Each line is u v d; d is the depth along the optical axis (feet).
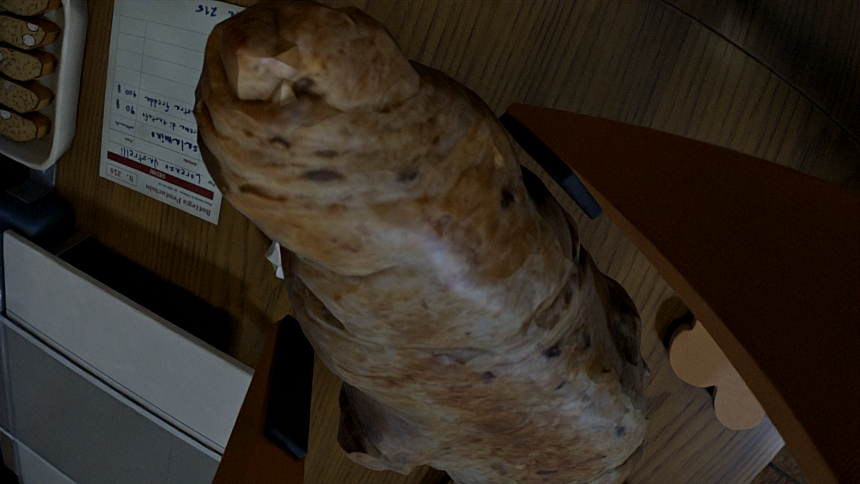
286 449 0.295
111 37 1.252
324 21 0.203
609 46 0.810
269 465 0.280
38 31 1.263
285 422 0.299
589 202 0.217
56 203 1.546
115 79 1.306
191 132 1.285
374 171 0.221
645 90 0.813
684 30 0.724
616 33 0.792
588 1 0.789
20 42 1.304
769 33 0.634
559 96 0.899
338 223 0.230
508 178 0.240
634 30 0.773
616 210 0.171
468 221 0.234
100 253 1.610
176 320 1.592
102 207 1.525
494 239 0.240
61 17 1.270
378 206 0.227
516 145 0.981
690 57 0.741
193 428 1.453
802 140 0.682
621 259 0.976
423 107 0.220
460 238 0.236
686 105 0.785
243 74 0.205
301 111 0.212
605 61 0.827
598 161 0.191
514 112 0.287
